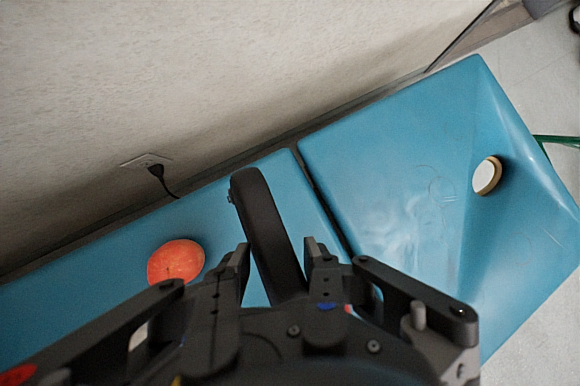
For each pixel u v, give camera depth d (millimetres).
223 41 370
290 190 489
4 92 271
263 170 487
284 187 488
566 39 1617
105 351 62
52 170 440
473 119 618
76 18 241
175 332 85
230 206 461
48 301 379
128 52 305
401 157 555
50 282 385
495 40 1484
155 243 424
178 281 91
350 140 539
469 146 599
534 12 1567
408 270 503
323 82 724
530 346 1116
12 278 806
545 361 1115
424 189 549
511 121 642
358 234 498
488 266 541
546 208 605
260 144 966
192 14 303
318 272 88
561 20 1648
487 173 1268
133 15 267
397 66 973
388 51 770
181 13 294
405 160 555
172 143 583
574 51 1608
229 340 51
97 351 60
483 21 1495
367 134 550
